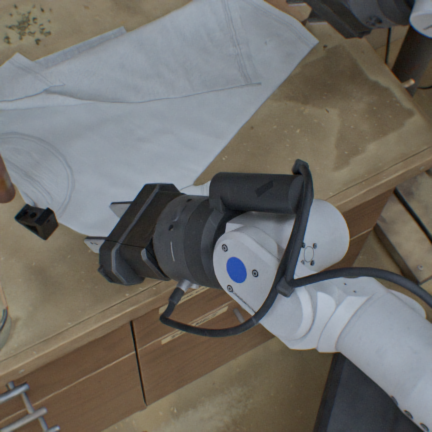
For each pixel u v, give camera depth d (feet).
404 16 2.702
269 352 5.892
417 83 5.747
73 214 3.198
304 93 3.536
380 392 5.155
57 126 3.381
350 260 4.841
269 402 5.722
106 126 3.396
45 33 3.619
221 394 5.733
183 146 3.367
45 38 3.611
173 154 3.347
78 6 3.704
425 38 5.246
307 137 3.430
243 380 5.787
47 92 3.452
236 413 5.675
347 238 2.257
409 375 1.863
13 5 3.691
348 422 5.057
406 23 2.769
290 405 5.719
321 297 1.929
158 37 3.598
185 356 4.714
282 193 2.066
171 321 2.261
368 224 4.357
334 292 1.947
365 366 1.960
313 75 3.584
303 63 3.611
